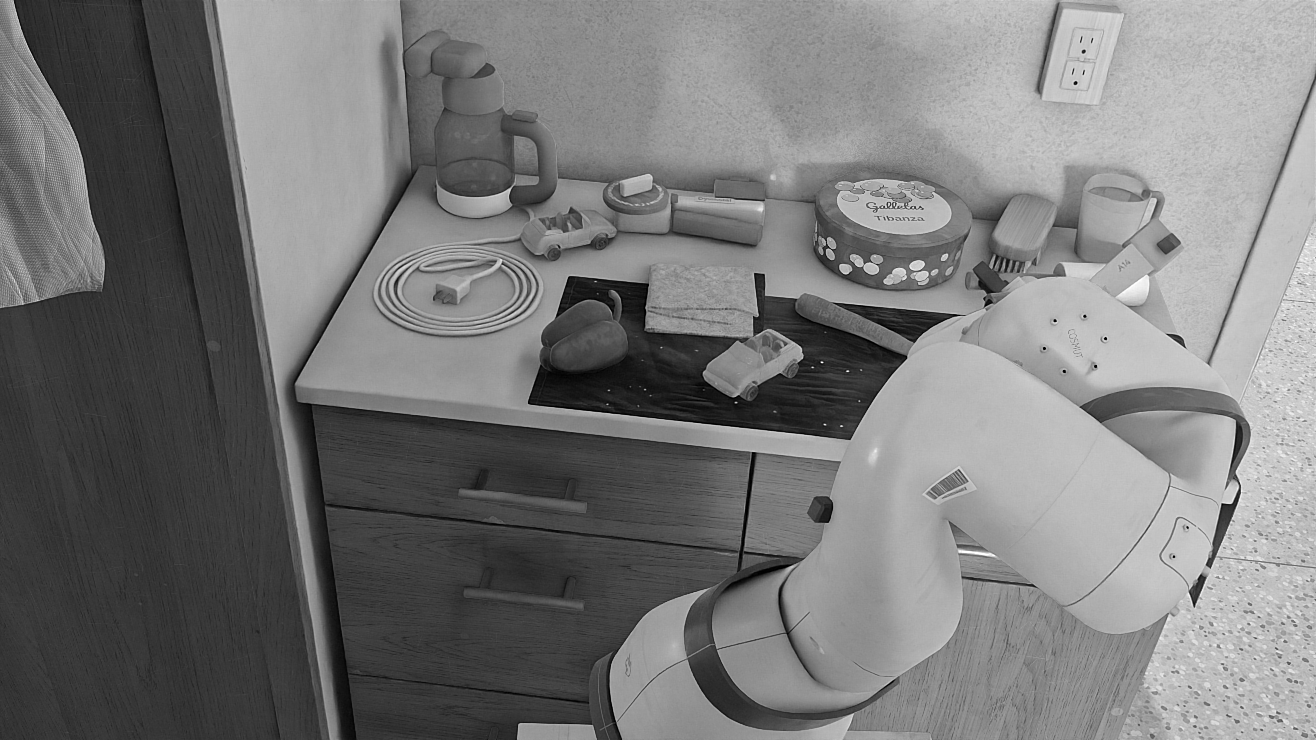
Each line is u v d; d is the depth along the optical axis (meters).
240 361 1.278
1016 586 1.400
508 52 1.641
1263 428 2.791
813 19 1.573
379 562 1.487
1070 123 1.614
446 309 1.458
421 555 1.473
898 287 1.534
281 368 1.326
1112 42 1.518
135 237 1.214
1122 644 1.433
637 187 1.599
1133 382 0.686
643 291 1.508
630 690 0.774
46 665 1.607
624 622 1.501
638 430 1.316
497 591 1.440
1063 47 1.528
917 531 0.626
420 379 1.348
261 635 1.517
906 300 1.524
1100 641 1.434
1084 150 1.633
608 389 1.349
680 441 1.318
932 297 1.532
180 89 1.109
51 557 1.489
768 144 1.676
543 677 1.573
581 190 1.705
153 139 1.150
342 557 1.489
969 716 1.530
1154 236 1.061
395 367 1.363
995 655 1.465
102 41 1.100
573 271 1.538
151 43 1.087
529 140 1.710
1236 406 0.684
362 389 1.329
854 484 0.625
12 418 1.368
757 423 1.315
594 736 1.155
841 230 1.522
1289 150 1.596
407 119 1.701
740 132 1.670
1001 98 1.605
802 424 1.317
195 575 1.480
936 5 1.546
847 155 1.673
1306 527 2.534
